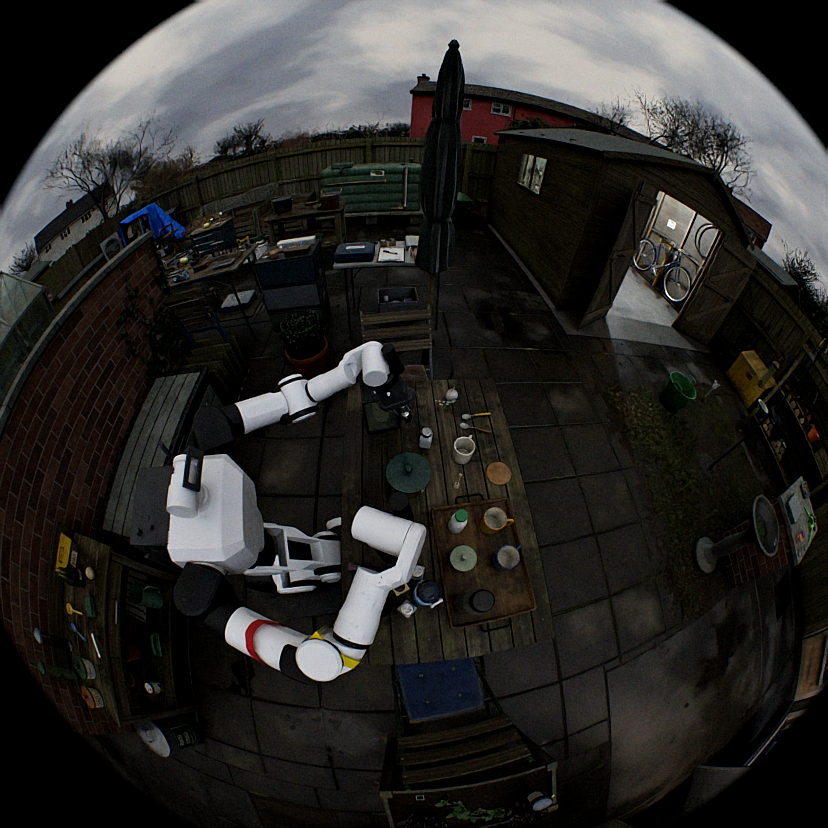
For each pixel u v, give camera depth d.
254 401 0.722
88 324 0.870
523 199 3.654
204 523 0.468
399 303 2.774
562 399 2.448
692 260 3.371
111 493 0.997
